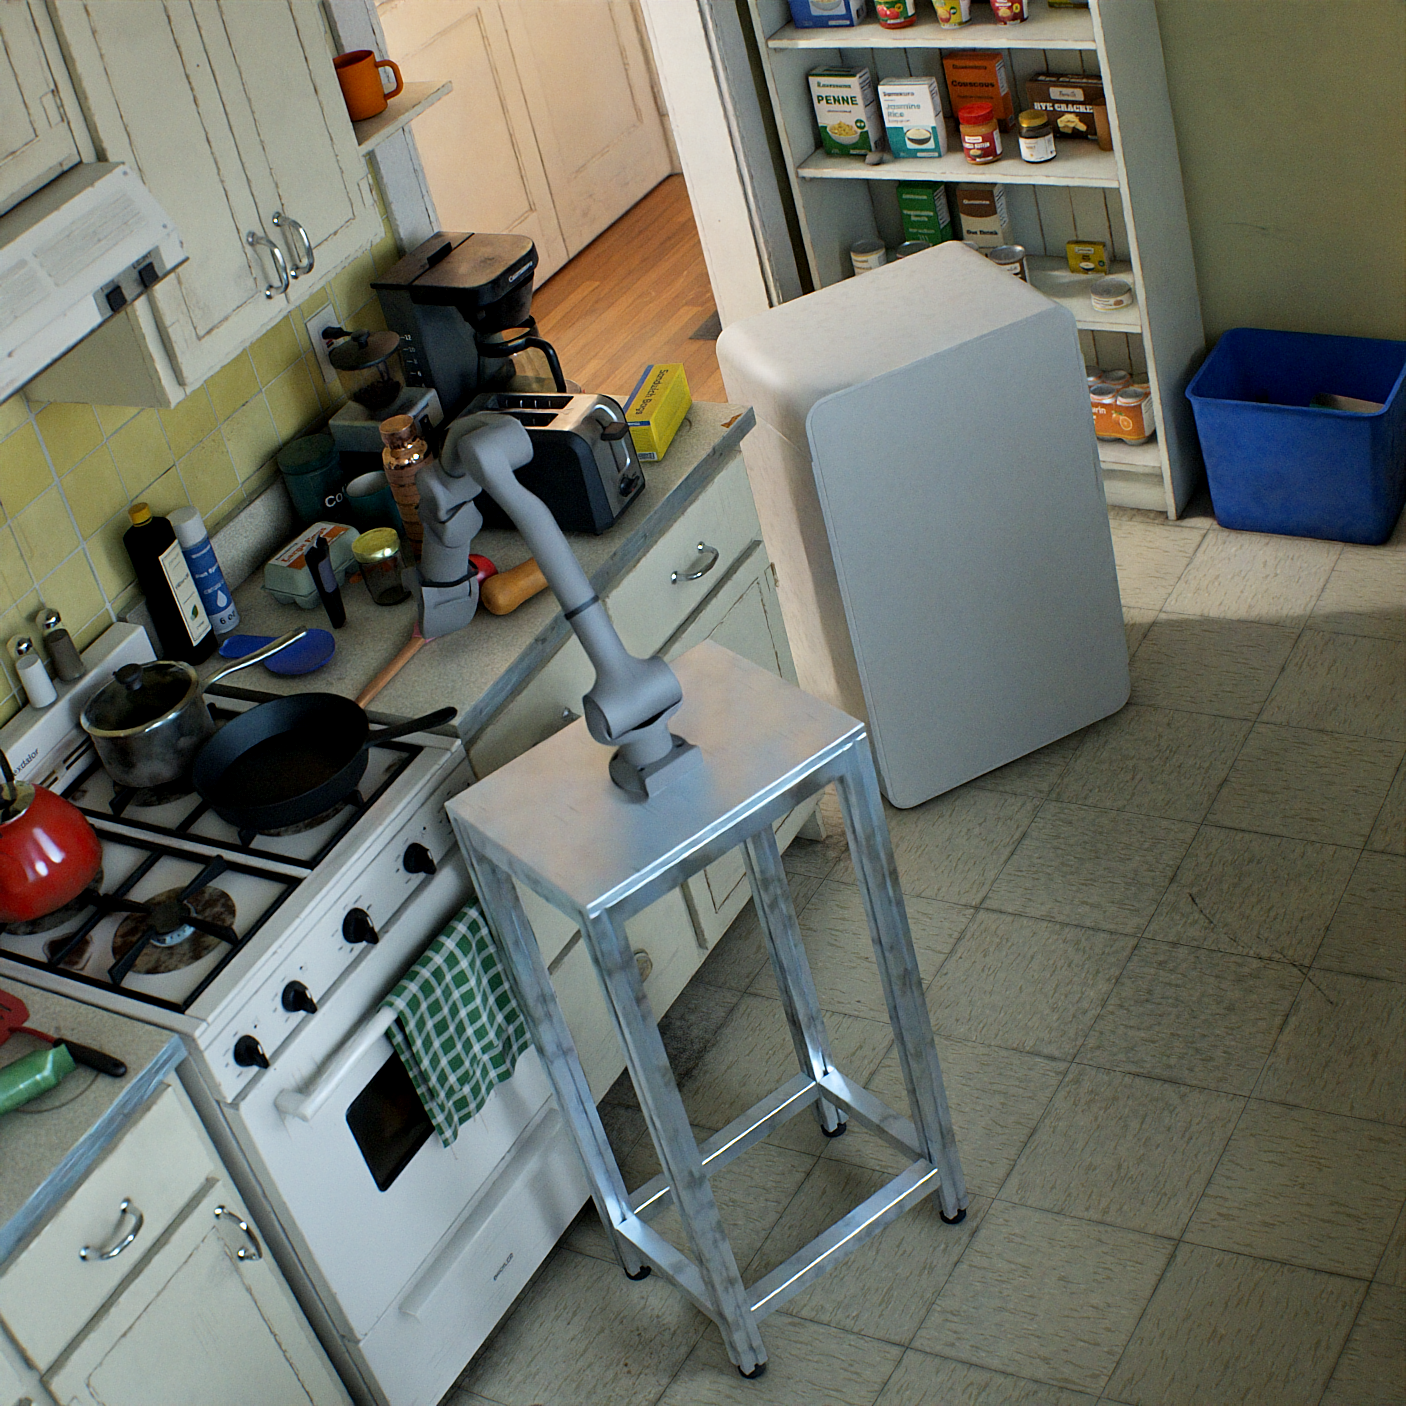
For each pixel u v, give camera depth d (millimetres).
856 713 4158
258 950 2844
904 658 4063
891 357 3811
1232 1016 3627
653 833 2802
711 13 4535
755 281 4895
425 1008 3005
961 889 4035
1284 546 4668
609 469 3431
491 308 3606
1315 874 3851
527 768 2970
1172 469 4774
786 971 3399
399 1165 3110
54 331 2640
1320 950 3699
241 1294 2916
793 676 3975
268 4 3030
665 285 6352
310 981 2915
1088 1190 3402
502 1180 3315
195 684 3166
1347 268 4611
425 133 5986
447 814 3118
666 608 3599
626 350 6068
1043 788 4211
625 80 6739
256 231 3086
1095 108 4475
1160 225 4562
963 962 3882
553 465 3403
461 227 6178
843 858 4177
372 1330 3102
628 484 3461
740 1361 3219
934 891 4047
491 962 3123
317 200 3183
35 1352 2591
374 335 3574
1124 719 4322
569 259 6617
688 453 3613
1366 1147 3330
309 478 3564
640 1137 3711
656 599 3571
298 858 2983
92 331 2691
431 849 3102
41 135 2719
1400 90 4296
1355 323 4682
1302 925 3758
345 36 3617
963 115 4536
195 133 2953
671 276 6393
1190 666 4410
